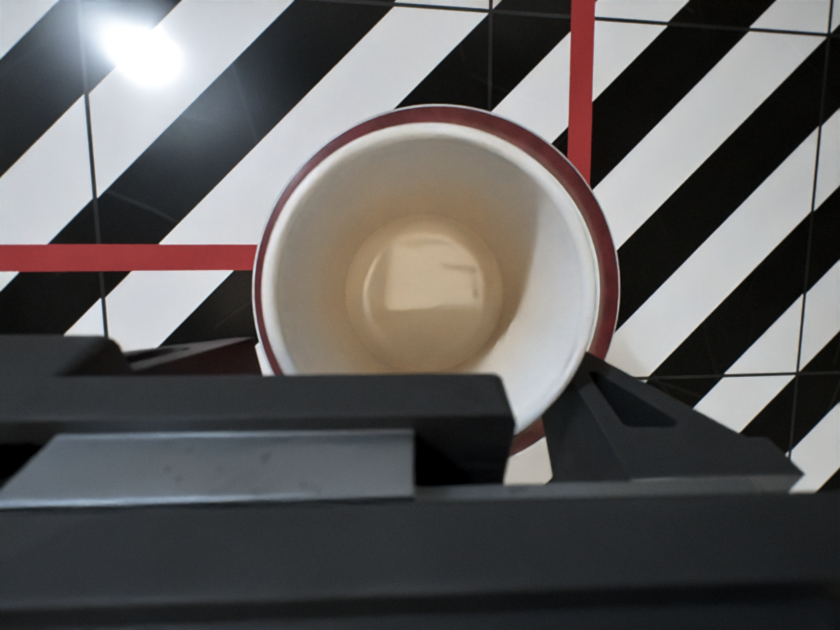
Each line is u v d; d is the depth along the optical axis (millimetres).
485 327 144
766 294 407
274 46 335
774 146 392
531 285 110
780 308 410
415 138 75
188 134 335
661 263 391
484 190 98
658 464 64
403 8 343
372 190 99
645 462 65
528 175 76
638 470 63
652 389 82
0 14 312
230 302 352
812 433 429
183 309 348
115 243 337
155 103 330
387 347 144
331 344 106
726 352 408
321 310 108
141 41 325
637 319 394
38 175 326
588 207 178
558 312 90
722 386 412
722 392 412
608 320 185
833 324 418
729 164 389
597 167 375
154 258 342
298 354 80
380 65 346
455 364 141
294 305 86
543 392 79
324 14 337
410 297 144
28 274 333
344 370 103
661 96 375
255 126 340
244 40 332
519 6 353
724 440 69
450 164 89
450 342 145
